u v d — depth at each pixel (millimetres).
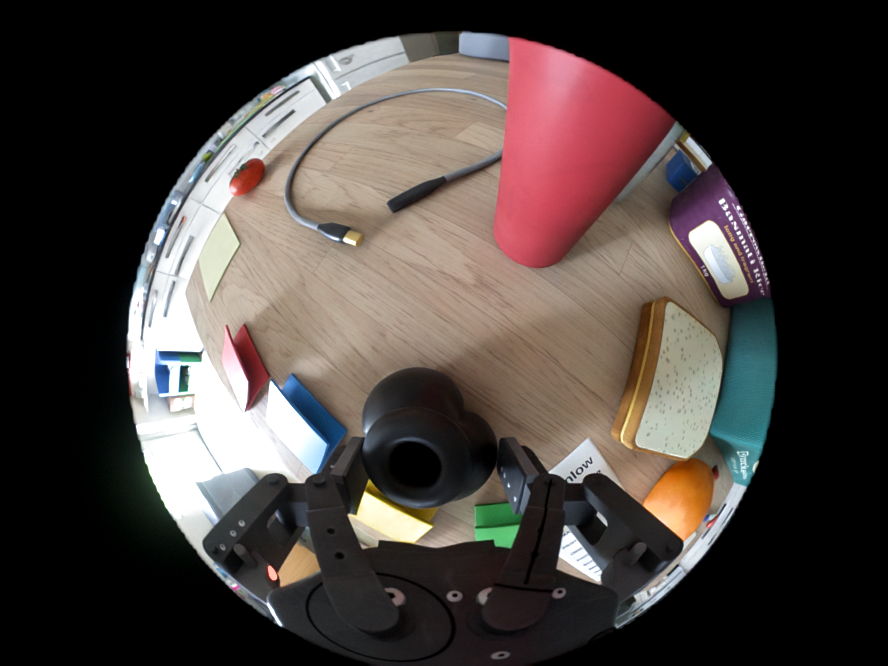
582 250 147
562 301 148
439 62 165
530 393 148
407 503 89
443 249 154
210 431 1208
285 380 162
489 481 149
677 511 90
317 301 160
